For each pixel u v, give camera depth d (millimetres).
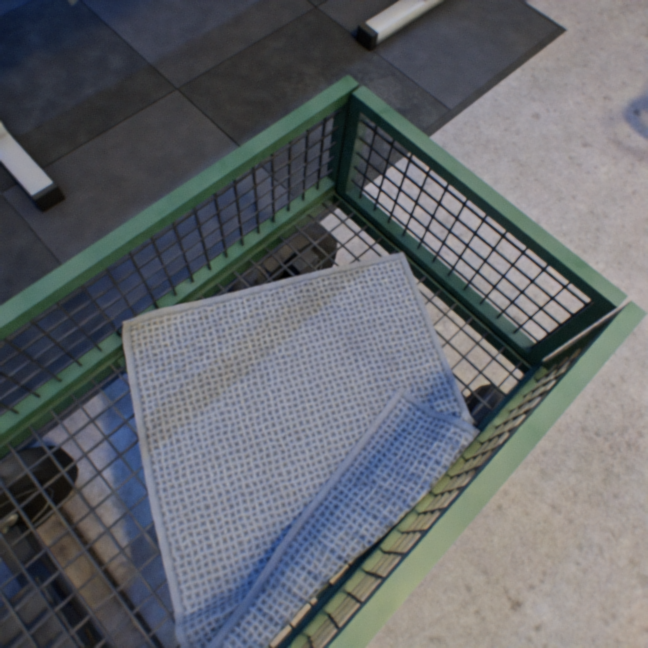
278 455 656
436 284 773
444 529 446
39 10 1372
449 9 1470
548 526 927
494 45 1420
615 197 1239
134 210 1138
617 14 1514
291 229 807
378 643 839
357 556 635
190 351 705
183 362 698
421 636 847
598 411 1020
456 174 604
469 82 1357
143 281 634
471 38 1427
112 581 855
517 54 1411
